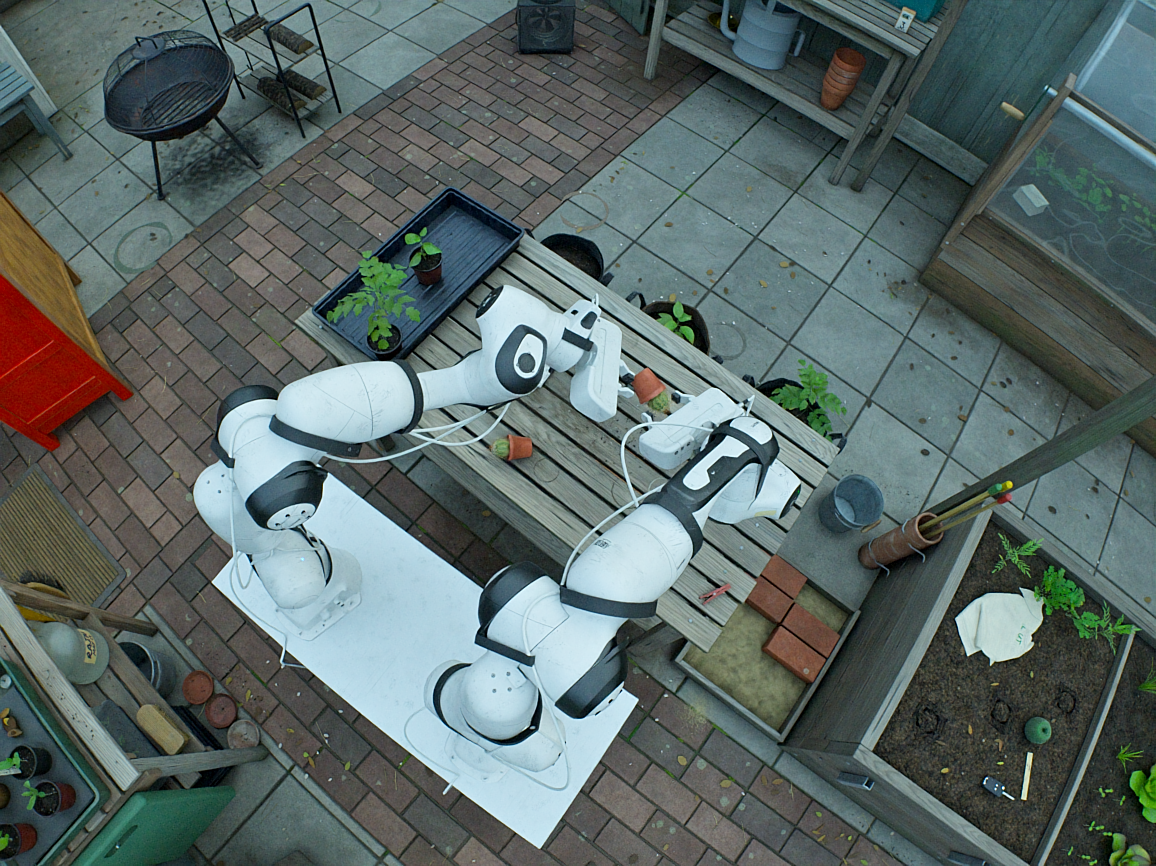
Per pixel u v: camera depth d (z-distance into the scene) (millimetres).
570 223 2777
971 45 2554
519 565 792
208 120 2467
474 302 1625
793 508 1440
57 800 1010
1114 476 2416
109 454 2223
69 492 2148
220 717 1877
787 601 2054
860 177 2906
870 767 1433
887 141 2670
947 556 1738
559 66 3242
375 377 834
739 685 1990
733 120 3138
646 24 3458
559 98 3128
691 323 2197
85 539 2078
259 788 1803
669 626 1408
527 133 3007
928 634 1576
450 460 2020
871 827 1844
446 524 2196
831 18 2375
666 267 2707
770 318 2629
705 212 2852
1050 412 2529
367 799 1817
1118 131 1717
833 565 2206
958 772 1459
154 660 1794
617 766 1904
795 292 2695
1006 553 1719
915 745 1490
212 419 2308
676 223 2813
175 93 2607
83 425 2263
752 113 3174
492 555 2162
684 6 3386
